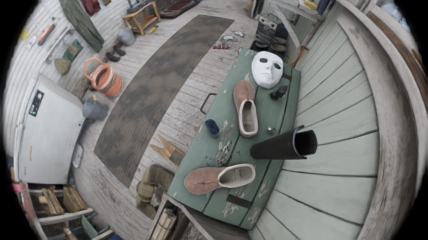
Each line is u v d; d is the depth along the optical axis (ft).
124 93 3.597
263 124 1.641
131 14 3.556
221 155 1.522
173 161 2.793
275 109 1.711
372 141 0.332
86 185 2.493
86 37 2.372
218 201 1.333
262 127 1.628
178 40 4.383
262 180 1.424
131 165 2.843
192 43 4.263
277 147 0.771
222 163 1.490
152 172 2.630
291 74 1.952
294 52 2.710
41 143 1.041
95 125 3.245
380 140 0.251
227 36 4.319
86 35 2.319
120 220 2.242
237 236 1.072
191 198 1.347
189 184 1.264
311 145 0.622
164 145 2.847
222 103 1.748
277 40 2.845
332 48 0.955
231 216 1.261
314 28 1.445
